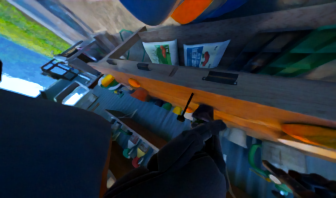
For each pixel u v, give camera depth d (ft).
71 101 4.688
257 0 1.221
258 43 1.371
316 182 0.356
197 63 2.154
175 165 0.173
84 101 4.034
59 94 5.481
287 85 0.555
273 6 1.212
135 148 2.209
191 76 0.845
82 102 4.136
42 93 5.797
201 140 0.235
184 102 1.253
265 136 1.113
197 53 1.896
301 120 0.441
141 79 1.044
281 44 1.264
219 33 1.475
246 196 1.199
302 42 1.155
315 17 0.939
